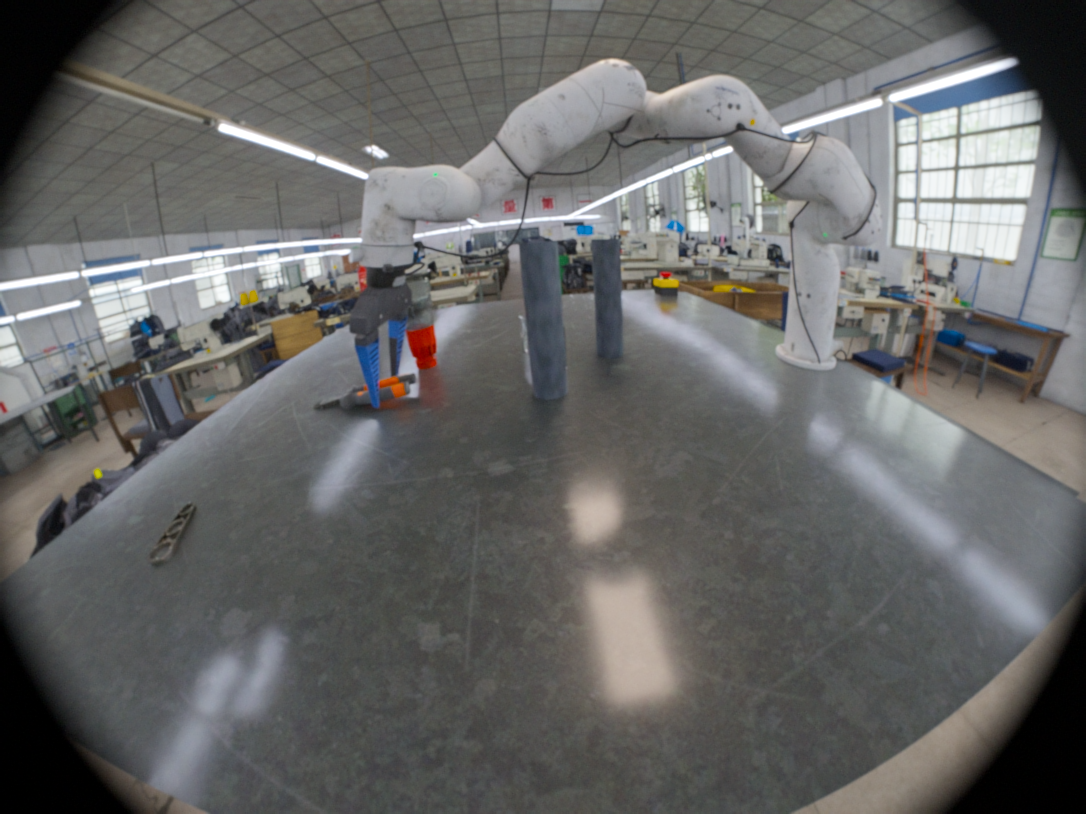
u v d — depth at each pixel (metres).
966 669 0.079
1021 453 0.991
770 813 0.067
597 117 0.328
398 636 0.179
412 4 2.064
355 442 0.412
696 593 0.192
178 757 0.075
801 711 0.103
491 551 0.248
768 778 0.081
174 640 0.137
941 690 0.078
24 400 1.802
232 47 1.730
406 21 2.323
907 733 0.071
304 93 3.160
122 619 0.136
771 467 0.294
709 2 2.069
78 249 3.707
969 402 1.621
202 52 1.590
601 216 17.382
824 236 0.414
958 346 2.185
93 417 2.938
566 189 16.694
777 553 0.204
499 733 0.124
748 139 0.342
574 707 0.136
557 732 0.123
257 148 4.236
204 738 0.089
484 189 0.448
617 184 15.921
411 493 0.316
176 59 1.492
